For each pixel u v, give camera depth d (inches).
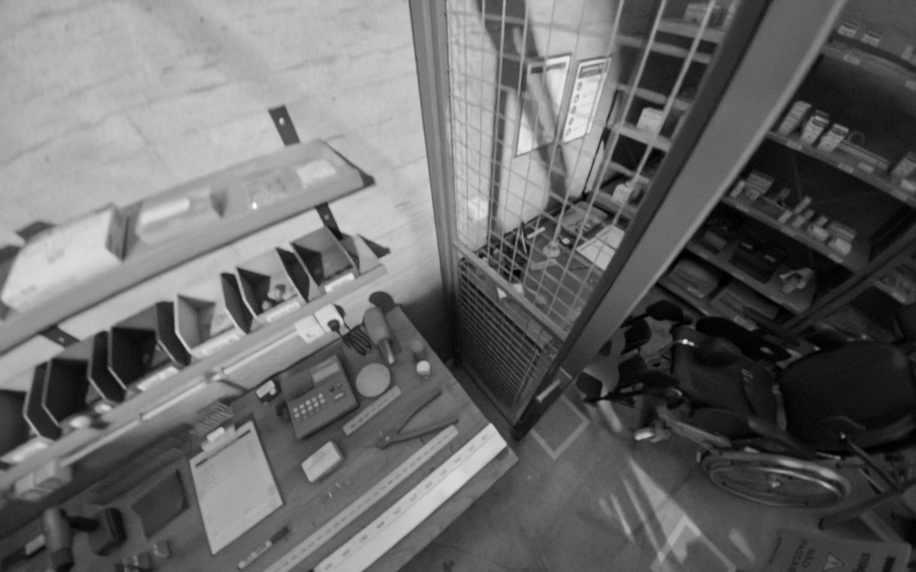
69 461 25.38
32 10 10.36
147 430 30.93
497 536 53.34
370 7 20.72
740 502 54.69
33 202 14.98
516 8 27.85
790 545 46.34
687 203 13.21
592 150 55.83
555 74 36.43
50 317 12.74
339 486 30.31
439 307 56.69
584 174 60.03
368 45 22.36
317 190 18.50
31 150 13.65
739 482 57.12
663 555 50.08
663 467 60.08
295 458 32.17
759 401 47.98
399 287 44.94
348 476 31.09
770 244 72.90
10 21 9.93
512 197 48.85
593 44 37.69
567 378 30.83
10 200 14.04
